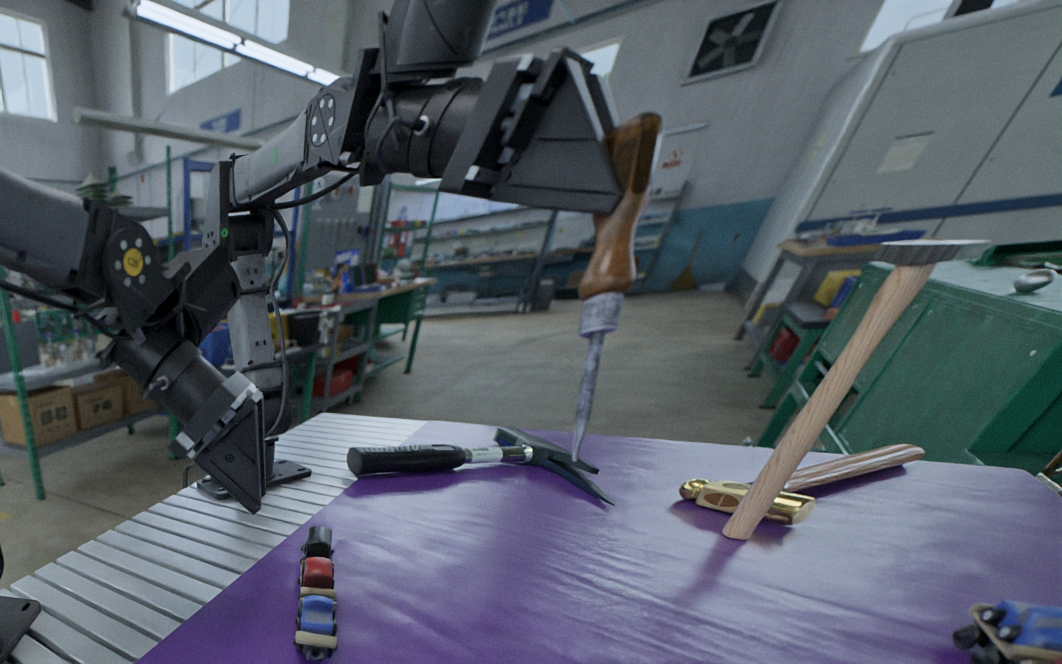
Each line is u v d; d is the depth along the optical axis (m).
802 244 3.748
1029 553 0.438
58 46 13.070
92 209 0.339
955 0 5.241
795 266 5.507
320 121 0.450
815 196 5.245
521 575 0.493
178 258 0.437
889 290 0.391
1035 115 4.345
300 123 0.486
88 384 3.346
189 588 0.540
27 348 4.817
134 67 13.047
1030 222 4.544
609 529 0.550
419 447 0.738
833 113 5.719
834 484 0.582
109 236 0.352
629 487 0.632
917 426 1.105
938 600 0.401
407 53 0.362
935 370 1.128
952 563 0.438
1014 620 0.329
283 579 0.534
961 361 1.054
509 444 0.783
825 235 3.997
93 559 0.639
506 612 0.446
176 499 0.765
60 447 2.898
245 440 0.422
